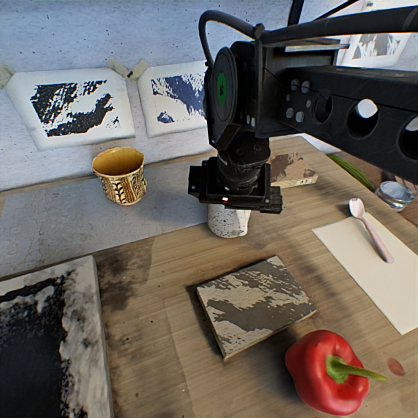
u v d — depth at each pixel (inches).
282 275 14.83
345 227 18.79
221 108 7.73
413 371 12.27
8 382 10.93
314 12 20.03
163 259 16.44
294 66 5.78
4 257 16.21
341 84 4.33
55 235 17.56
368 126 5.21
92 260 15.41
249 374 12.02
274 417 10.92
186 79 20.17
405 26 2.37
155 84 19.61
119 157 19.50
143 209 19.56
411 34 24.95
